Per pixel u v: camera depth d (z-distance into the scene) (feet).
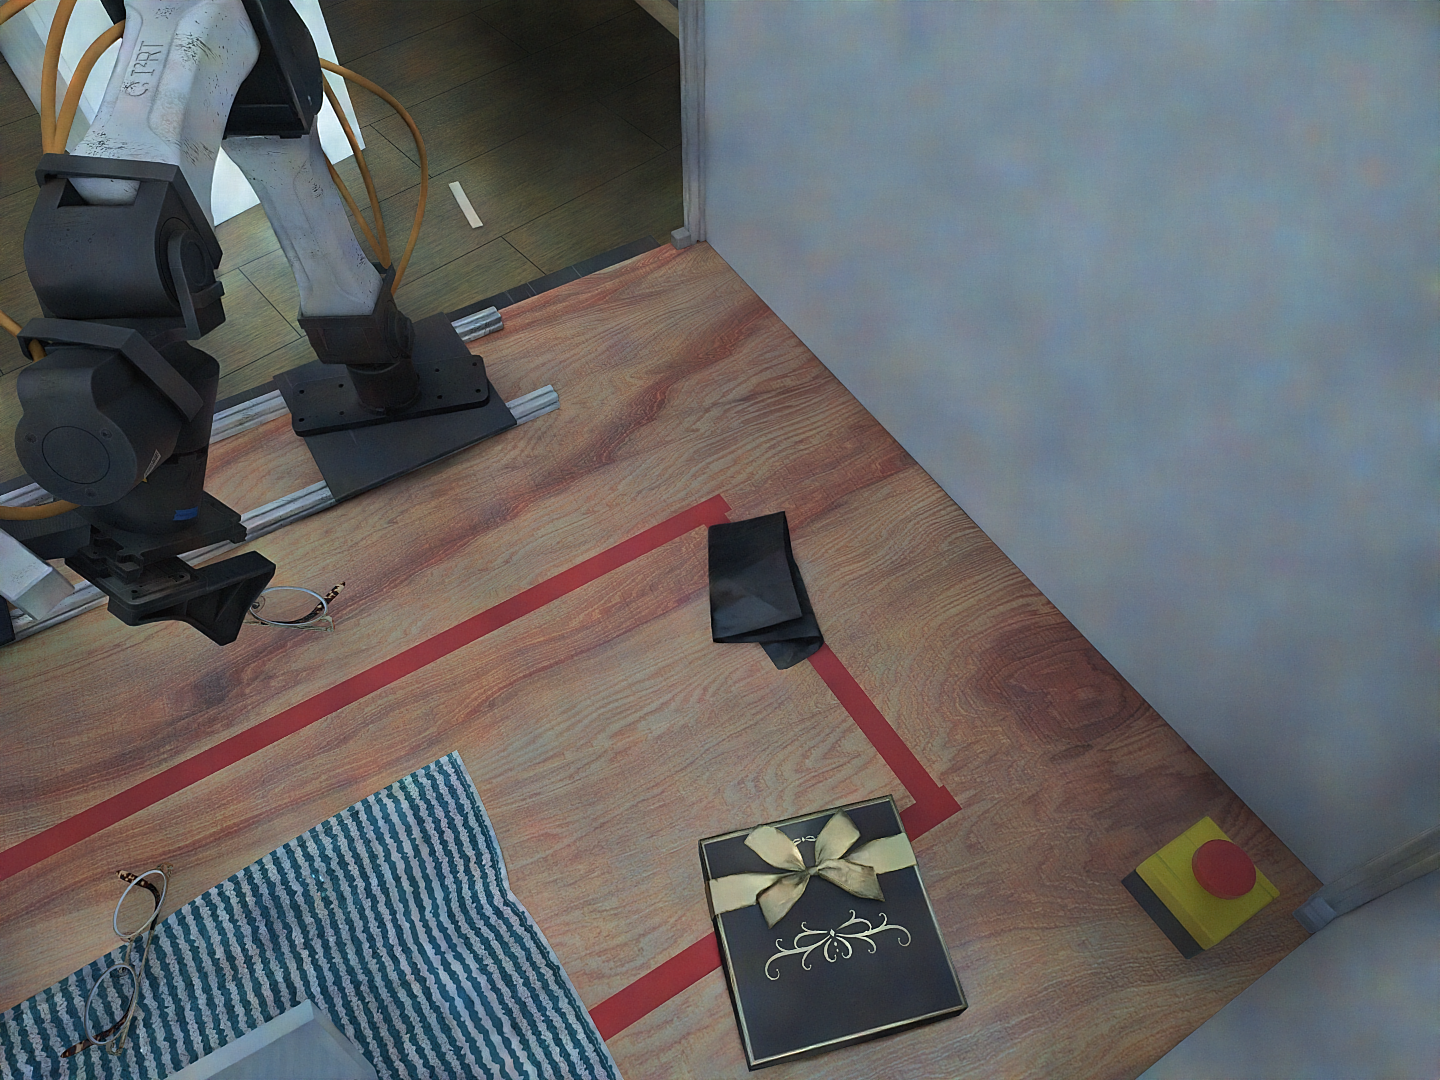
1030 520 2.938
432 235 8.100
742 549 3.021
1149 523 2.508
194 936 2.467
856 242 3.091
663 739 2.776
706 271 3.919
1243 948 2.459
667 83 9.382
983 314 2.710
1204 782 2.703
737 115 3.380
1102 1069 2.307
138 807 2.669
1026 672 2.895
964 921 2.494
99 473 1.644
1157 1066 2.245
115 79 1.884
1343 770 2.317
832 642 2.953
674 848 2.600
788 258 3.504
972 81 2.372
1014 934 2.476
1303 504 2.086
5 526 1.763
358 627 2.986
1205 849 2.340
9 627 2.891
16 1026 2.355
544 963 2.426
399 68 9.526
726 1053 2.325
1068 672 2.895
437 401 3.357
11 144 8.796
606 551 3.144
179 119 1.858
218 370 1.898
